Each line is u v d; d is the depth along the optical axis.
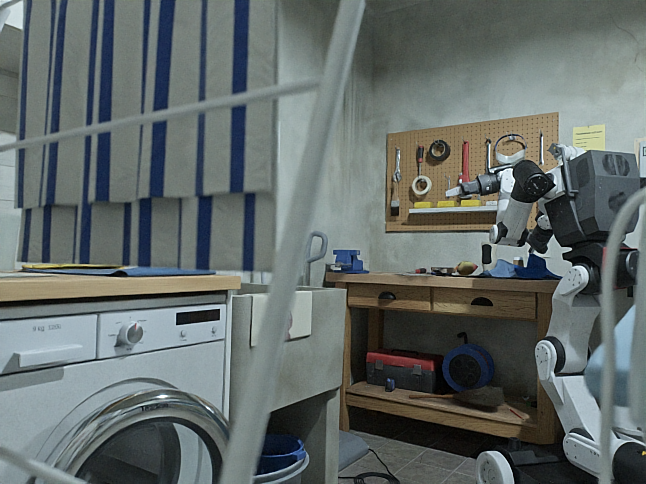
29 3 0.655
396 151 3.210
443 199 3.043
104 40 0.544
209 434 1.145
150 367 1.197
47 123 0.627
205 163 0.461
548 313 2.245
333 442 1.921
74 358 1.011
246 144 0.436
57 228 0.621
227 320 1.401
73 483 0.282
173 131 0.487
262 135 0.429
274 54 0.439
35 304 0.997
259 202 0.443
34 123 0.641
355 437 2.546
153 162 0.488
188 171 0.481
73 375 1.041
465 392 2.488
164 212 0.525
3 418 0.930
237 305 1.462
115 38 0.541
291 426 1.973
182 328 1.271
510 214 2.006
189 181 0.479
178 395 1.104
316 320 1.763
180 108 0.369
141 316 1.172
